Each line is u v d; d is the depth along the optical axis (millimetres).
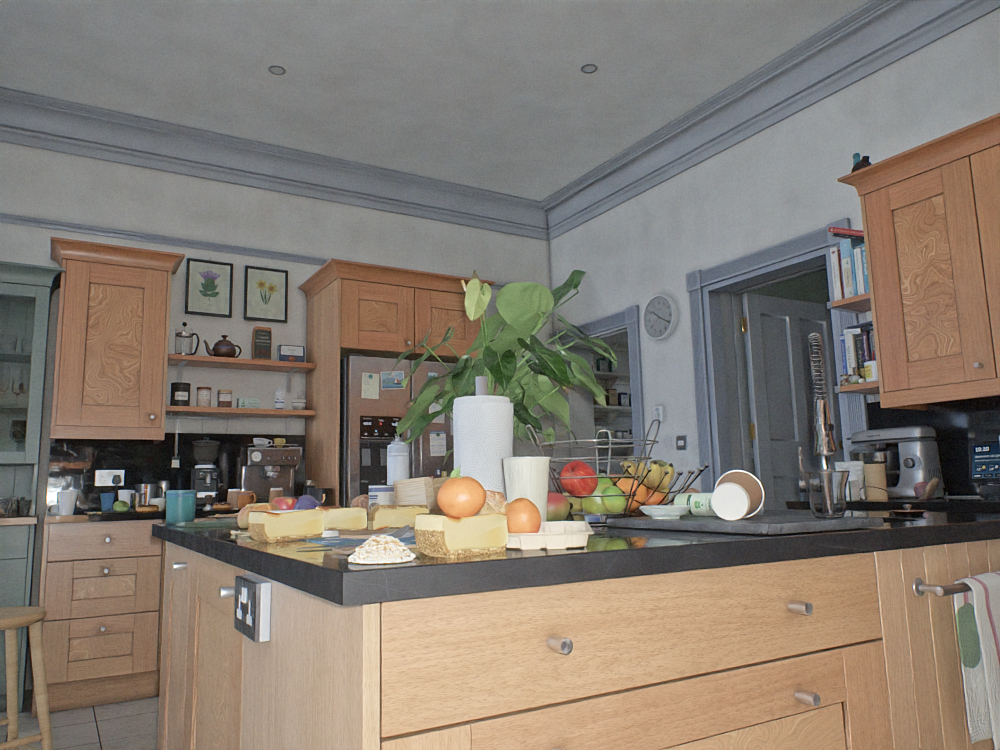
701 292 4576
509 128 4604
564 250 5886
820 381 1683
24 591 3551
